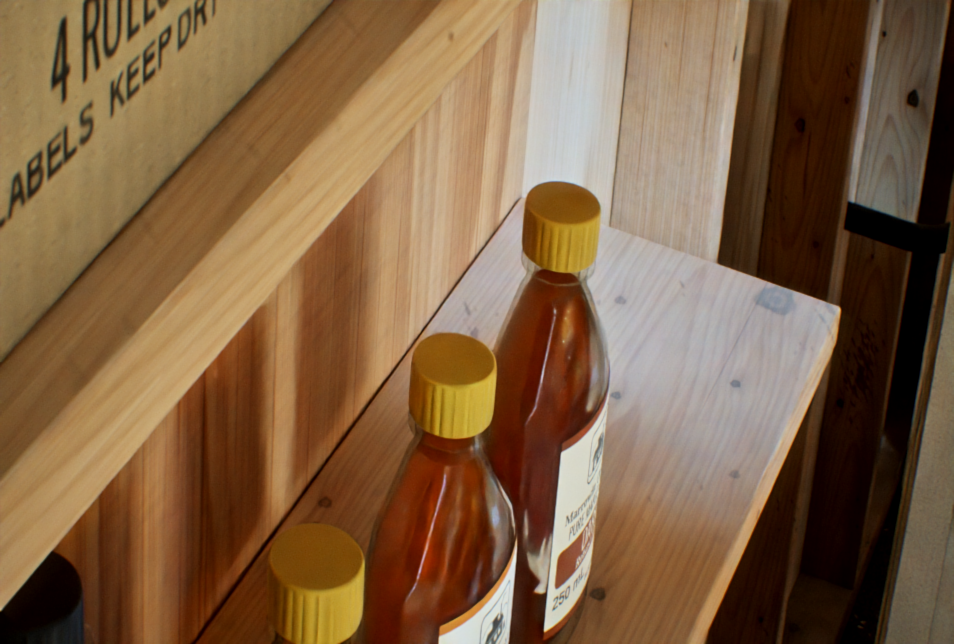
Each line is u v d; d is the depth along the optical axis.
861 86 2.400
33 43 0.357
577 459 0.888
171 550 0.881
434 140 1.078
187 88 0.419
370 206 1.013
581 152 1.709
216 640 0.921
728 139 1.789
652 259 1.192
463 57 0.512
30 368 0.371
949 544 1.904
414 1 0.493
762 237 2.492
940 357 1.852
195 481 0.890
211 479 0.905
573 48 1.630
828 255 2.467
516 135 1.202
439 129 1.081
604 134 1.762
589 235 0.869
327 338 0.997
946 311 1.838
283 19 0.459
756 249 2.484
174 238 0.407
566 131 1.658
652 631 0.955
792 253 2.484
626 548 0.998
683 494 1.033
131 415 0.384
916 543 1.913
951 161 3.717
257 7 0.444
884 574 3.453
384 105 0.470
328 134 0.445
